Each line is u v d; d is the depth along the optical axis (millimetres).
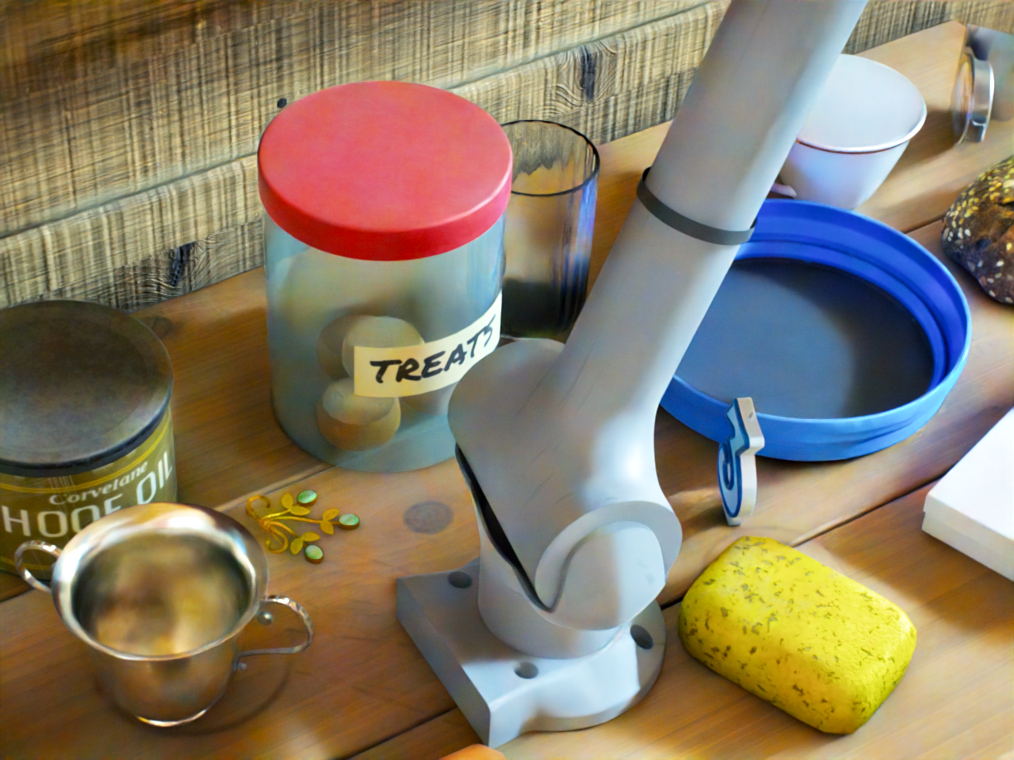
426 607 975
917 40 1388
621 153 1286
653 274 853
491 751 921
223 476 1073
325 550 1038
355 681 979
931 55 1376
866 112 1259
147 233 1145
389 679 981
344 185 999
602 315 872
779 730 967
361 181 1001
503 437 911
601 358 876
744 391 1126
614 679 965
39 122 1066
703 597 979
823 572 992
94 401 994
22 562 943
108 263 1142
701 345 1152
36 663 980
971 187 1228
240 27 1100
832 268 1205
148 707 929
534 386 911
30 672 976
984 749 963
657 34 1273
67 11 1037
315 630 1001
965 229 1205
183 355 1139
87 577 939
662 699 978
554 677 954
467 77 1208
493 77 1224
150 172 1122
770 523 1063
